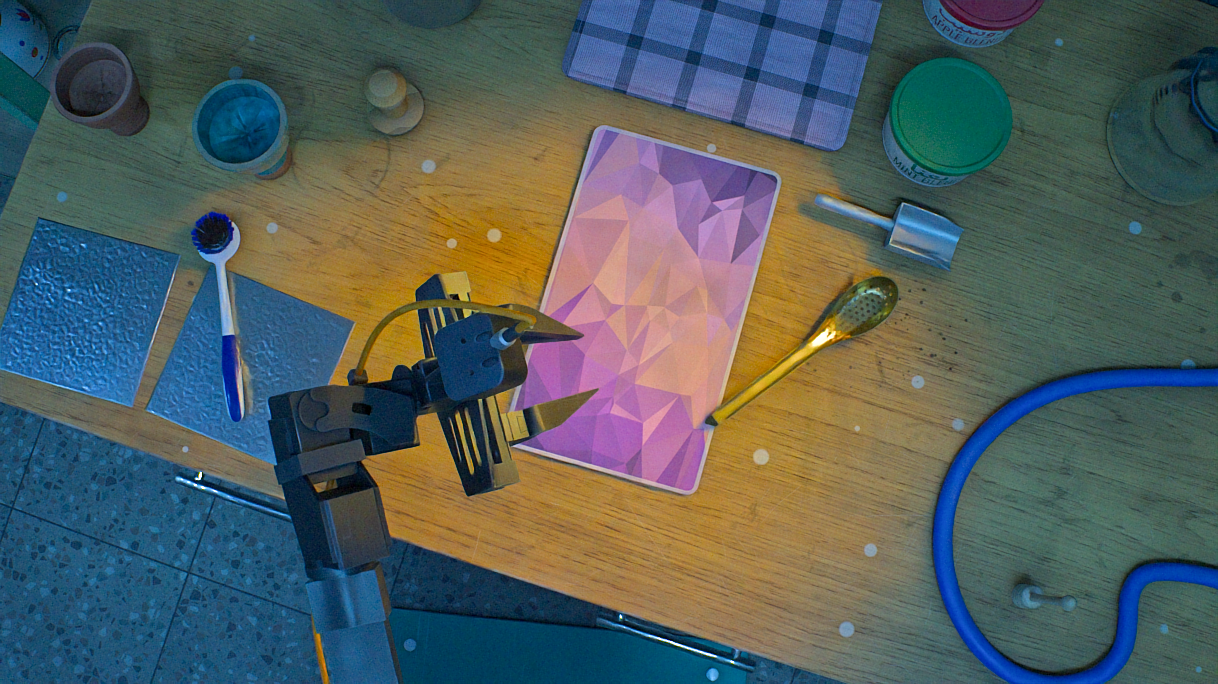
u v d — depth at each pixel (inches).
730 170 41.94
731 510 40.38
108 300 41.05
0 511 70.87
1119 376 40.60
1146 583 39.69
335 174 41.85
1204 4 43.39
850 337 40.83
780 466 40.62
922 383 41.11
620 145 42.01
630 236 41.54
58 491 71.12
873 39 42.91
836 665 39.68
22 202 41.53
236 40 42.52
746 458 40.64
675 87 42.32
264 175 41.38
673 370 40.89
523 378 29.17
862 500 40.50
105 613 70.11
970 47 42.93
